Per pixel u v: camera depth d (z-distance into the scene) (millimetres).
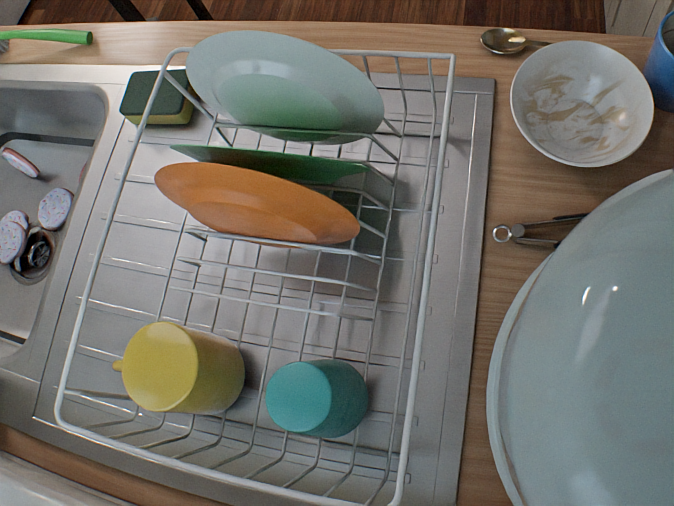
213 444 454
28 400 514
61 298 568
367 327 527
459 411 478
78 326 437
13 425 501
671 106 587
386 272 551
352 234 488
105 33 760
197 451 424
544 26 1777
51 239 804
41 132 867
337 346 521
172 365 413
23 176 854
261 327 537
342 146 624
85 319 556
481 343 511
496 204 575
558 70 607
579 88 611
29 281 760
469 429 475
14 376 528
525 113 586
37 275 776
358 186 599
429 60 533
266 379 512
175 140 649
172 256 582
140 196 622
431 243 440
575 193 570
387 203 583
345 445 472
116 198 493
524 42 653
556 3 1817
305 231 444
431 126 623
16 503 327
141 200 619
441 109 632
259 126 535
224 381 454
